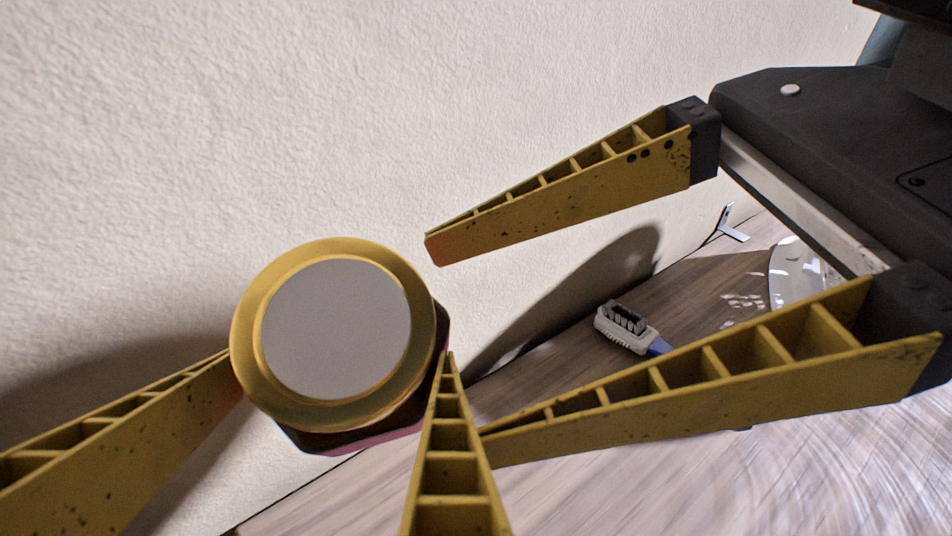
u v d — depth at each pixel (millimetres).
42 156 169
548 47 297
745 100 170
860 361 105
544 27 287
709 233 667
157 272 215
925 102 144
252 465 317
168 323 230
